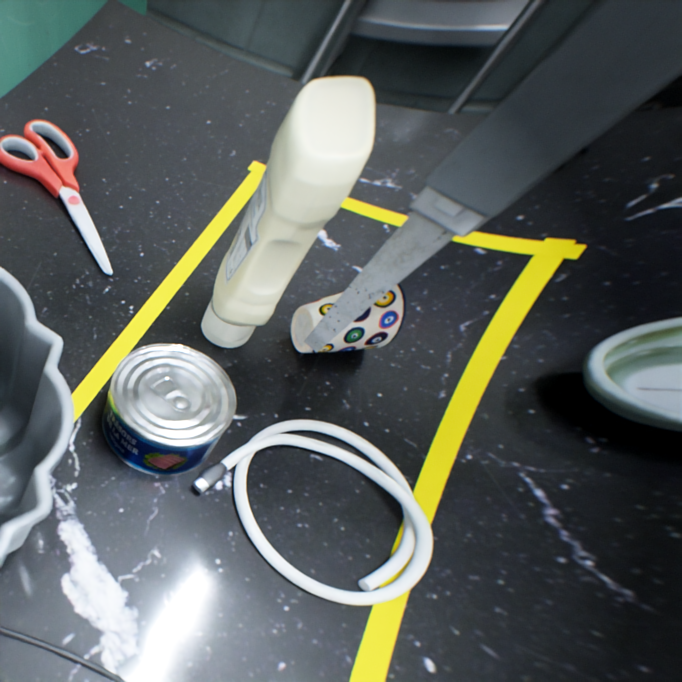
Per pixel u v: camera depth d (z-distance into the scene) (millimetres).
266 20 1868
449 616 311
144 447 317
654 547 344
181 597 300
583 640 313
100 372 380
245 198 501
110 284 428
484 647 304
